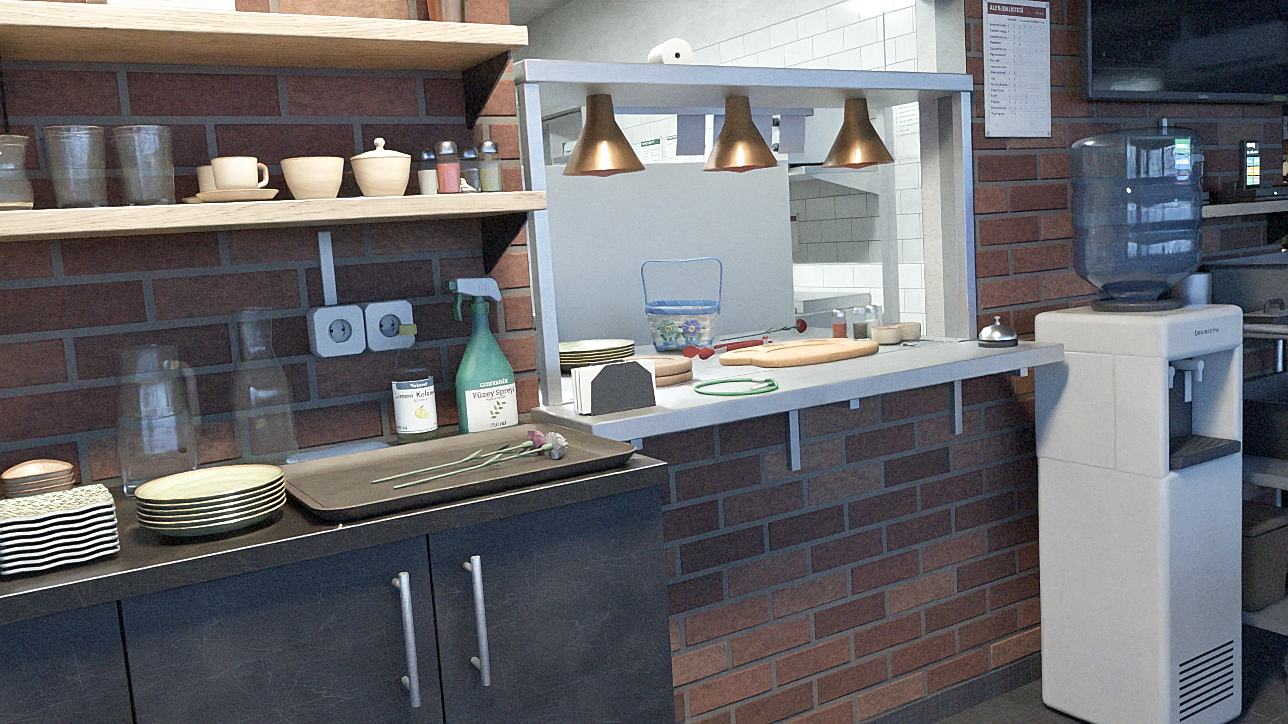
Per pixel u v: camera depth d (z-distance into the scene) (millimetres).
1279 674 2644
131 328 1542
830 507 2290
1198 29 2752
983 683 2592
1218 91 2819
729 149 2191
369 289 1721
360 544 1240
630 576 1466
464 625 1339
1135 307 2280
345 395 1714
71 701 1108
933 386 2432
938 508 2470
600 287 2914
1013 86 2494
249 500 1219
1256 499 3202
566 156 6186
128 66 1517
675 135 5653
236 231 1608
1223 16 2807
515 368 1868
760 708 2223
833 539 2302
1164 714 2257
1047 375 2406
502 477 1342
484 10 1793
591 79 1882
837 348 2315
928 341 2499
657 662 1500
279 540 1191
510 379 1753
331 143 1674
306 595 1230
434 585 1313
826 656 2311
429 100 1753
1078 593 2404
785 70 2110
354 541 1236
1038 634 2693
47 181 1471
